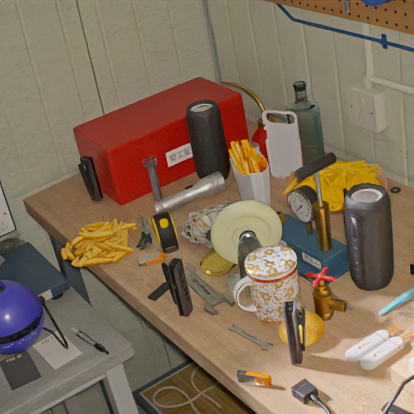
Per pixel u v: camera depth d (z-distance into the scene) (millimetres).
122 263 1531
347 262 1388
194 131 1679
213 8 1959
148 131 1706
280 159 1693
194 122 1666
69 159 1911
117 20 1854
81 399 2188
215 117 1667
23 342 1413
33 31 1742
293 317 1143
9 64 1736
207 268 1446
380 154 1654
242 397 1193
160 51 1952
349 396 1114
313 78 1739
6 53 1723
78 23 1799
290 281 1249
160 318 1360
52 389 1396
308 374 1171
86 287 2068
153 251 1549
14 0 1689
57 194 1836
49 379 1417
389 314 1255
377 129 1576
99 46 1851
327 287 1251
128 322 2190
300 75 1775
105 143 1692
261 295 1259
